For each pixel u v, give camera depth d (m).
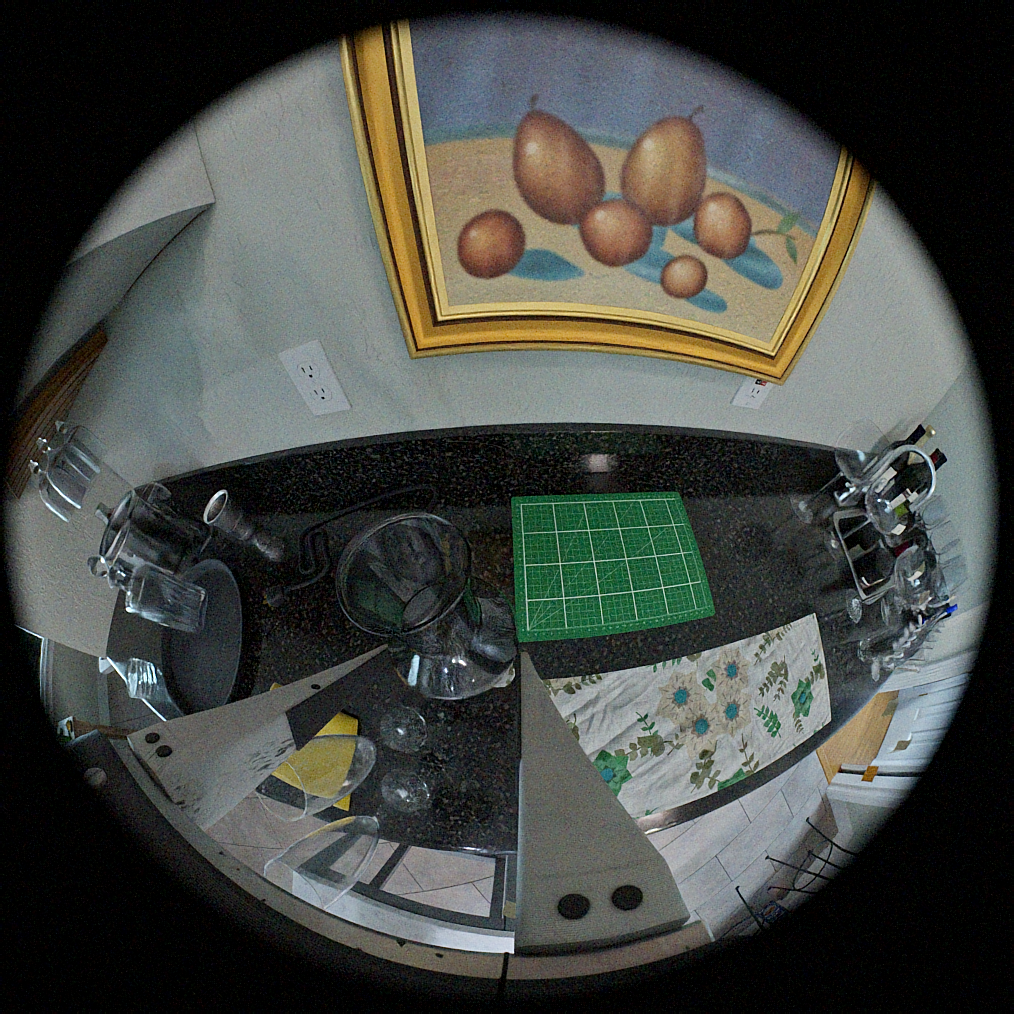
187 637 0.304
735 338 0.218
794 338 0.184
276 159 0.067
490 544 0.404
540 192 0.131
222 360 0.237
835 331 0.170
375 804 0.210
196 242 0.096
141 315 0.119
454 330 0.243
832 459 0.381
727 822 0.504
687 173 0.089
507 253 0.182
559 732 0.061
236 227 0.108
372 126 0.063
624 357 0.293
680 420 0.375
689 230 0.136
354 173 0.108
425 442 0.394
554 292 0.214
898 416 0.221
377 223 0.133
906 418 0.211
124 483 0.393
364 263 0.190
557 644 0.326
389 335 0.266
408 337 0.232
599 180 0.116
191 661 0.280
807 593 0.307
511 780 0.235
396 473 0.454
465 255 0.183
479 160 0.107
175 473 0.418
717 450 0.399
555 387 0.339
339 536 0.421
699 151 0.066
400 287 0.190
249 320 0.205
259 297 0.187
